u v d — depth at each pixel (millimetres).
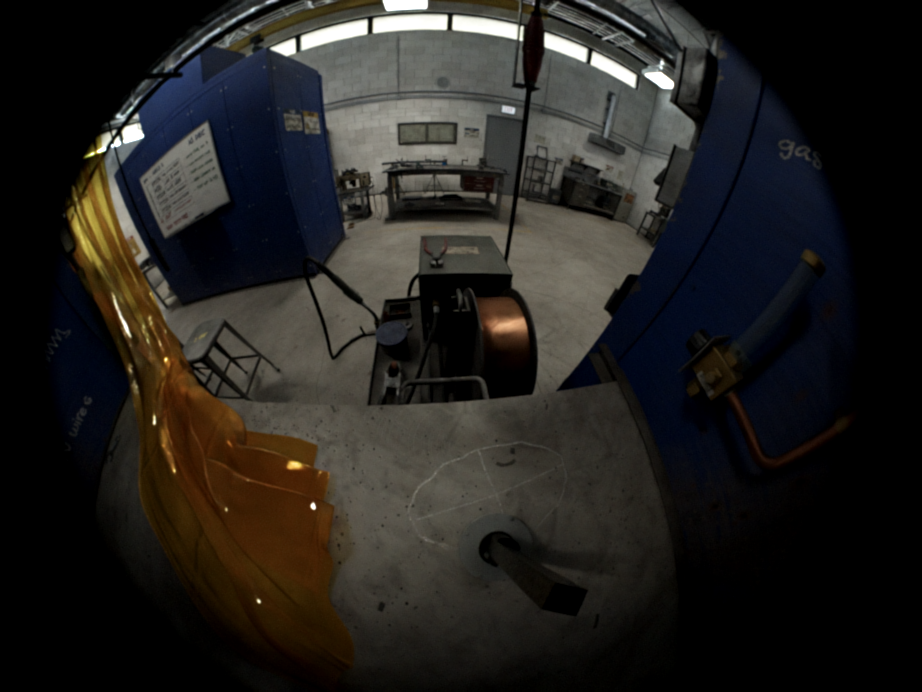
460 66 2364
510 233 852
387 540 185
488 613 127
